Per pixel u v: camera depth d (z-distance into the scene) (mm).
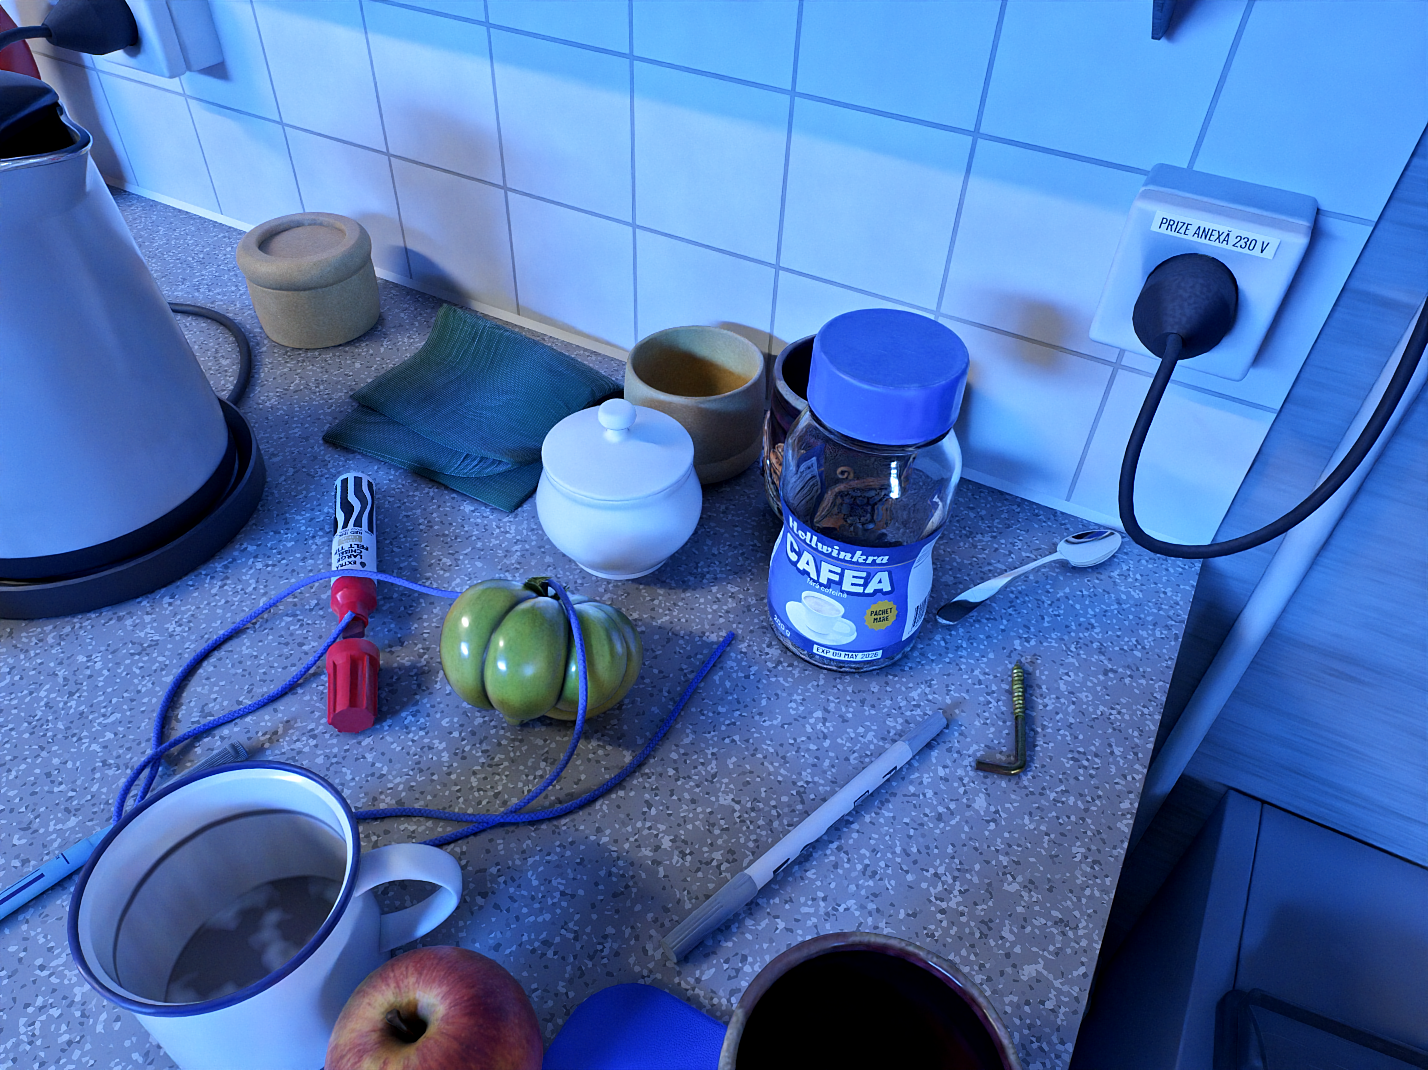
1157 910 740
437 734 464
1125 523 398
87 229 445
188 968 379
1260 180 447
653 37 548
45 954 384
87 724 461
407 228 729
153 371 492
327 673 488
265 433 624
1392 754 600
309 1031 336
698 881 416
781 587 485
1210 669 609
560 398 625
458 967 321
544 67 592
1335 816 648
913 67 491
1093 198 486
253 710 471
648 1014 372
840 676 498
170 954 374
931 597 540
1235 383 506
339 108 692
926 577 478
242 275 765
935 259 545
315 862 397
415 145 678
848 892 414
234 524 550
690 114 564
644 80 566
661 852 425
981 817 443
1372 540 528
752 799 445
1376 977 580
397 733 464
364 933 348
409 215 720
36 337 441
